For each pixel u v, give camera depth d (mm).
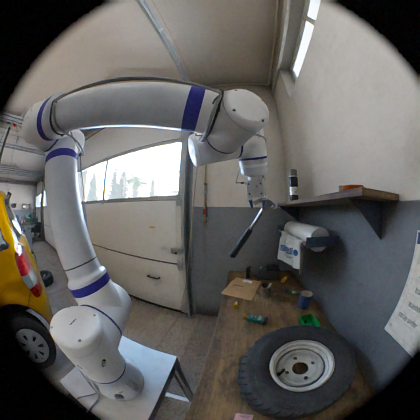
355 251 383
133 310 1426
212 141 299
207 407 106
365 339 148
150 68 1002
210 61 1050
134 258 1675
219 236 1549
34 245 1853
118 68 786
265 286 834
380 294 187
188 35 594
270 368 215
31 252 389
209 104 190
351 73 176
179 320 1431
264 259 1478
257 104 204
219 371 267
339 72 237
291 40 459
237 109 192
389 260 192
